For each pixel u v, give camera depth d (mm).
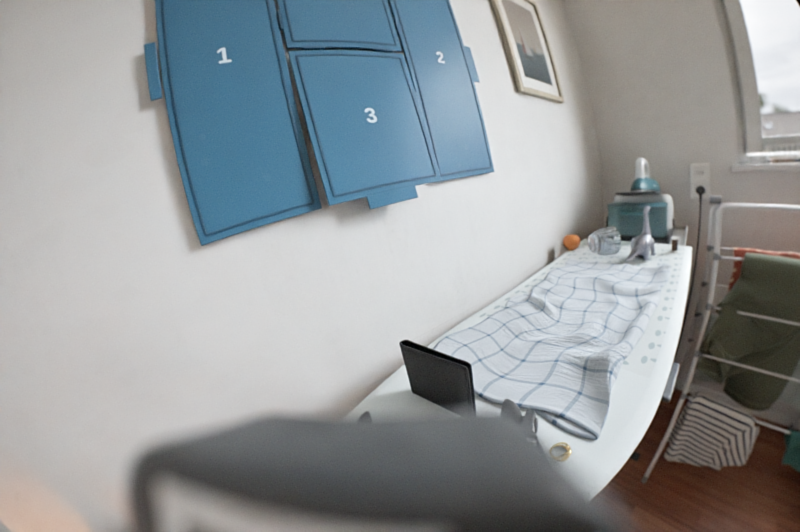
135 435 282
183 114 266
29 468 168
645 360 260
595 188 957
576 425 224
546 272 637
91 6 156
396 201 425
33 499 161
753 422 317
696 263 710
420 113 438
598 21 676
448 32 454
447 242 542
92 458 238
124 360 274
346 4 341
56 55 151
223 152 305
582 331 358
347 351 461
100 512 234
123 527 255
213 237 317
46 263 201
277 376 401
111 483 253
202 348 336
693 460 464
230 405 365
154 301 294
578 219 876
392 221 471
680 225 687
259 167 334
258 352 382
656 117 677
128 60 214
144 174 265
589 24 713
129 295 274
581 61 832
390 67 402
